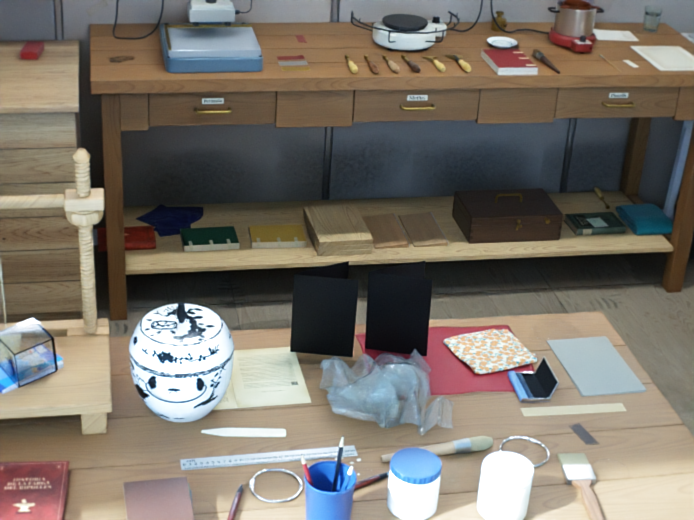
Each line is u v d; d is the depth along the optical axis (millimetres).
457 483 2092
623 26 4678
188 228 4442
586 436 2234
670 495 2092
